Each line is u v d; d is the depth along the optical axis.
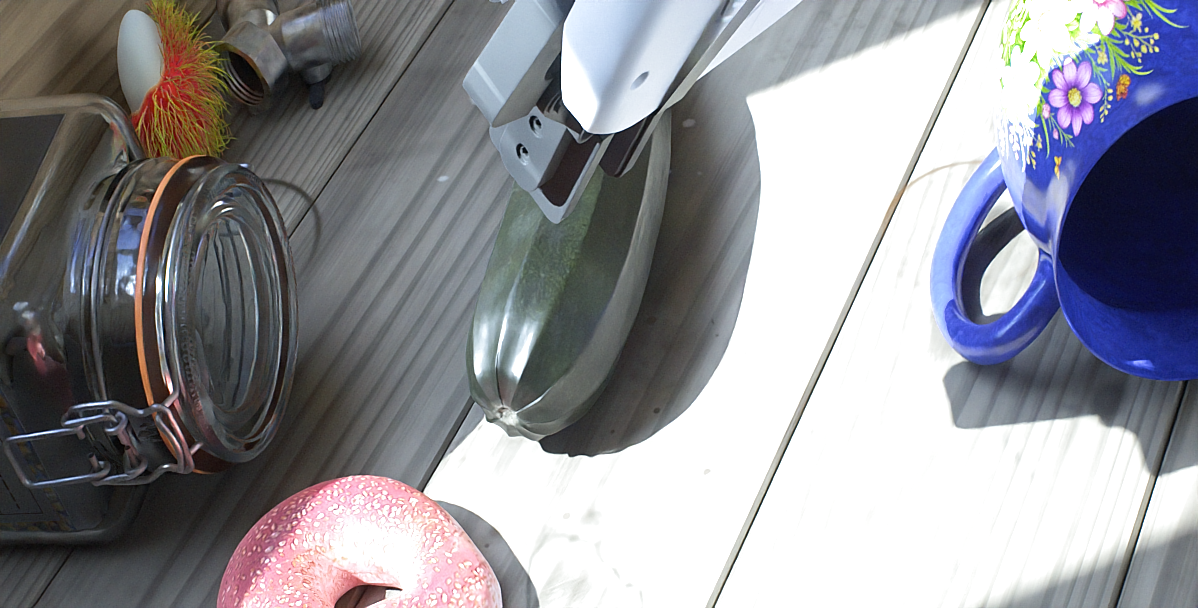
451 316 0.731
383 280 0.754
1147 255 0.666
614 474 0.660
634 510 0.647
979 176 0.680
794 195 0.730
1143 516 0.600
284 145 0.826
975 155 0.721
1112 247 0.670
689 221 0.734
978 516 0.613
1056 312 0.661
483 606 0.615
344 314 0.747
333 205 0.792
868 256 0.700
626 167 0.562
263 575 0.628
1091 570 0.589
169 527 0.694
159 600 0.672
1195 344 0.624
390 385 0.715
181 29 0.805
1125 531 0.596
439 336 0.726
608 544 0.641
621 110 0.465
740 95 0.776
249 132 0.838
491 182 0.778
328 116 0.832
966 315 0.655
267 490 0.694
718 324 0.695
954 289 0.665
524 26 0.463
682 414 0.671
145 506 0.704
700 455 0.656
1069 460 0.619
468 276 0.744
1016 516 0.609
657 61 0.457
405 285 0.749
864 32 0.784
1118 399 0.630
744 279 0.707
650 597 0.622
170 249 0.636
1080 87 0.594
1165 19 0.588
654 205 0.700
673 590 0.622
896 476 0.631
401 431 0.698
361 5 0.882
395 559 0.635
